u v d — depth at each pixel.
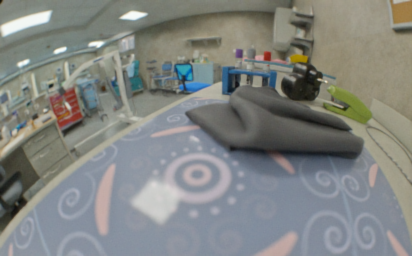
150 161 0.093
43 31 0.858
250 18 2.588
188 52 3.651
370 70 0.228
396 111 0.124
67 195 0.053
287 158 0.096
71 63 3.989
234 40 3.040
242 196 0.069
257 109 0.101
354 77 0.341
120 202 0.061
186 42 3.510
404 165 0.056
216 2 2.143
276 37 1.609
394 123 0.132
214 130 0.108
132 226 0.050
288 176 0.080
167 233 0.050
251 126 0.088
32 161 0.454
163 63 4.127
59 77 3.604
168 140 0.117
